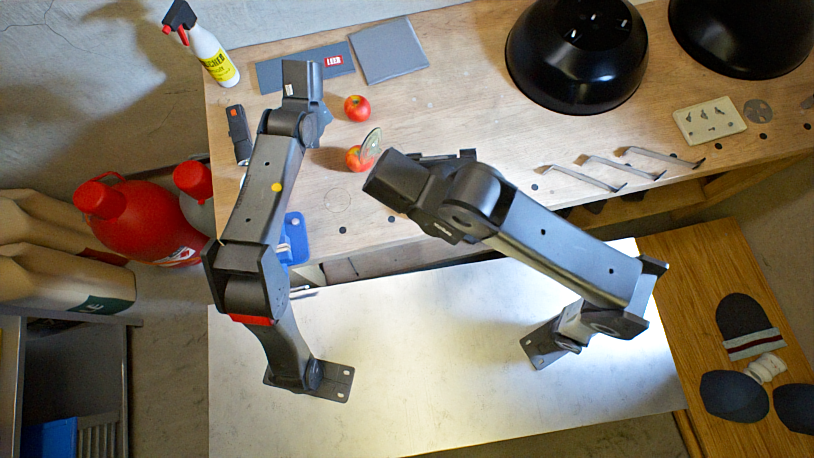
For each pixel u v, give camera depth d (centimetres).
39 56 99.2
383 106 103.6
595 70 93.2
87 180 152.9
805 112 100.6
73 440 132.0
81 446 135.2
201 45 92.2
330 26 110.5
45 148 130.9
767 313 153.2
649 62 105.8
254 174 54.3
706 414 143.0
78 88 111.1
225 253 50.3
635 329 44.4
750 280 157.2
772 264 154.9
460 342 86.7
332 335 87.7
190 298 178.8
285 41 110.1
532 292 89.5
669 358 84.9
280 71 105.8
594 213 159.5
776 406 141.9
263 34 108.0
